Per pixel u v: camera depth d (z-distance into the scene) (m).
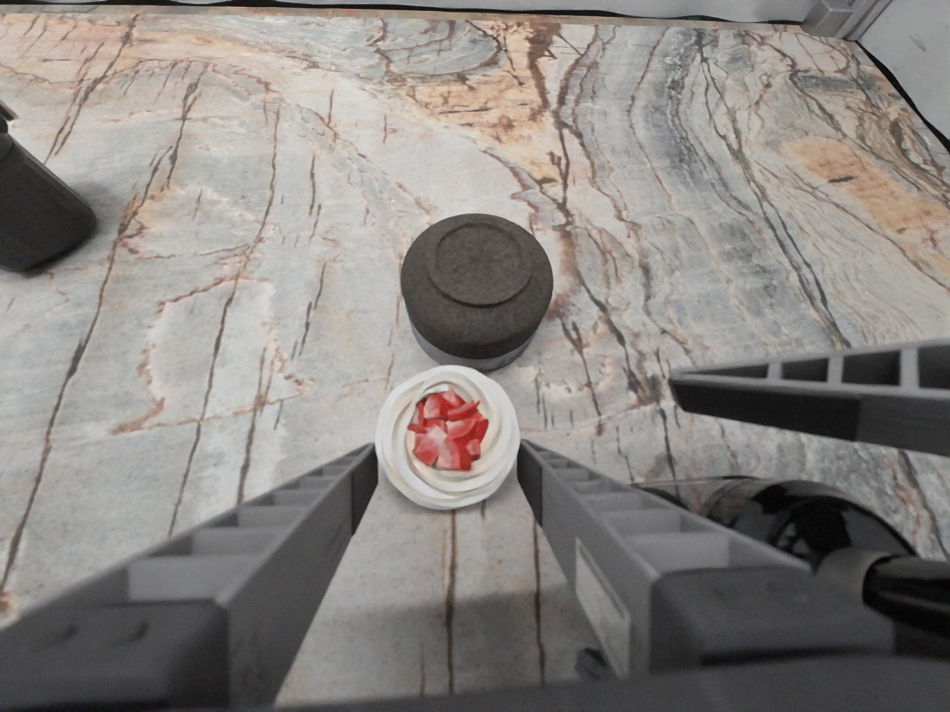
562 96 0.316
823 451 0.202
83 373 0.195
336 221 0.247
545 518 0.122
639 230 0.260
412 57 0.326
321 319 0.217
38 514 0.168
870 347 0.085
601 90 0.323
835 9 0.365
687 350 0.223
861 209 0.283
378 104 0.298
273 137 0.276
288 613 0.073
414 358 0.210
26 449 0.179
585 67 0.336
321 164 0.267
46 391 0.190
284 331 0.212
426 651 0.156
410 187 0.263
